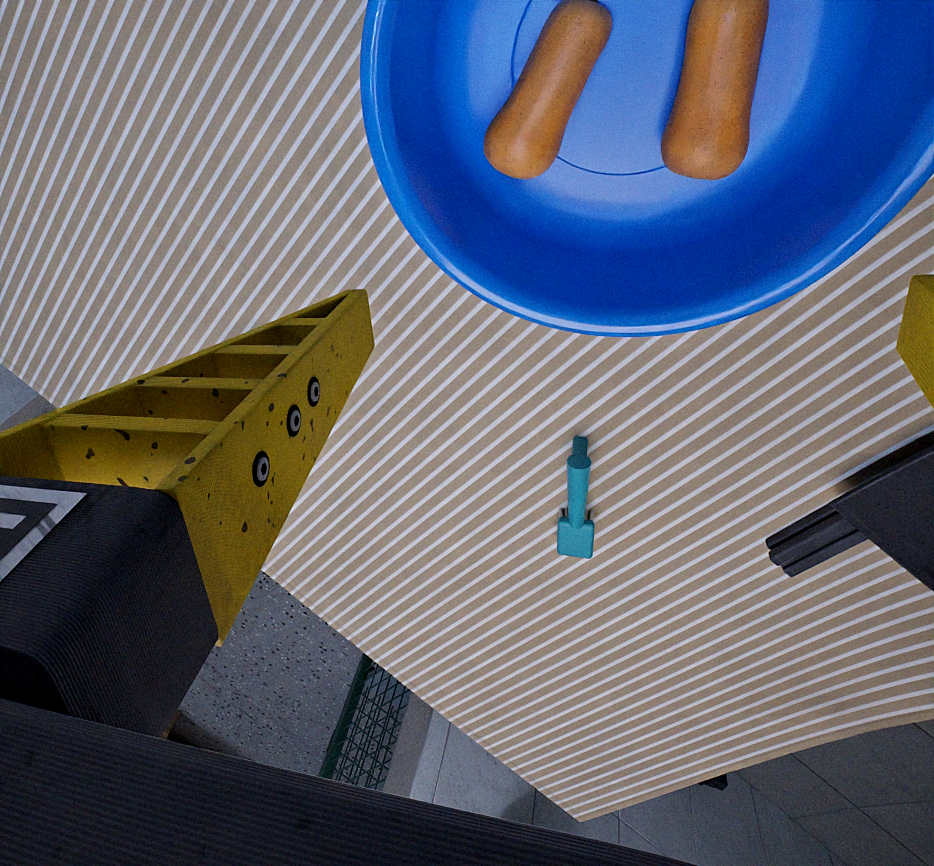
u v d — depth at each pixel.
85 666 0.064
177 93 0.673
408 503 0.815
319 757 2.673
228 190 0.703
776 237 0.494
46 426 0.099
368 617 0.926
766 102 0.520
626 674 0.826
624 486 0.712
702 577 0.731
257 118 0.658
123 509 0.076
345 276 0.704
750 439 0.646
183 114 0.681
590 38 0.498
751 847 1.858
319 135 0.646
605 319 0.520
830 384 0.600
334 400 0.122
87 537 0.072
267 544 0.099
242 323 0.773
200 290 0.771
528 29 0.549
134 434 0.094
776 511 0.670
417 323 0.702
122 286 0.804
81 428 0.097
